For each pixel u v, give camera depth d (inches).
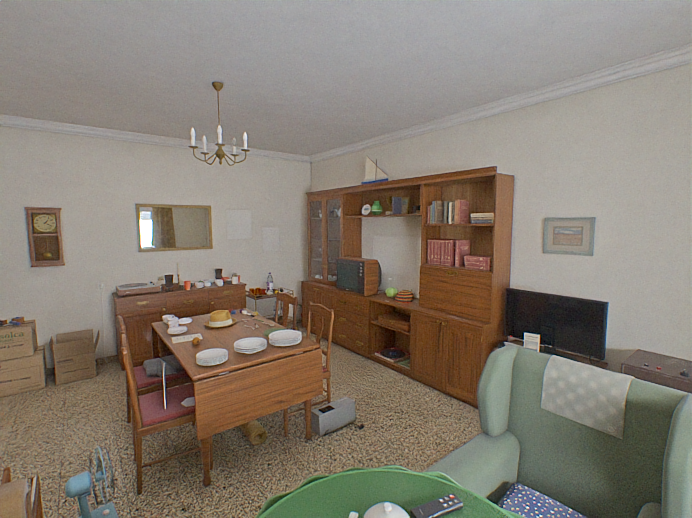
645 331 96.03
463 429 109.30
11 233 140.59
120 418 116.54
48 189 146.60
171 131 159.70
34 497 67.83
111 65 93.42
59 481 88.00
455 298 129.09
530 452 63.89
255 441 101.85
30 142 142.13
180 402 91.56
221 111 131.85
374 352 164.76
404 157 161.43
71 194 151.39
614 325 101.56
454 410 120.43
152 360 114.66
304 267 227.49
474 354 118.84
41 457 97.14
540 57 90.17
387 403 125.36
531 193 117.67
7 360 131.47
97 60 90.54
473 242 135.40
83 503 72.82
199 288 171.91
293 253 221.67
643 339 96.48
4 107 126.13
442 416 116.72
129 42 81.70
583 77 101.35
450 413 118.54
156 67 94.74
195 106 126.13
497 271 118.97
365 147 181.48
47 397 131.04
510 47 84.96
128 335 153.46
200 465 93.58
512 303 116.42
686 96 86.84
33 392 135.02
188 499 82.01
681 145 88.09
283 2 67.27
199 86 107.91
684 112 87.30
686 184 87.81
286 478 88.62
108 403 126.39
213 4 67.77
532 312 111.42
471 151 134.29
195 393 79.52
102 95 114.97
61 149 148.26
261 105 125.44
